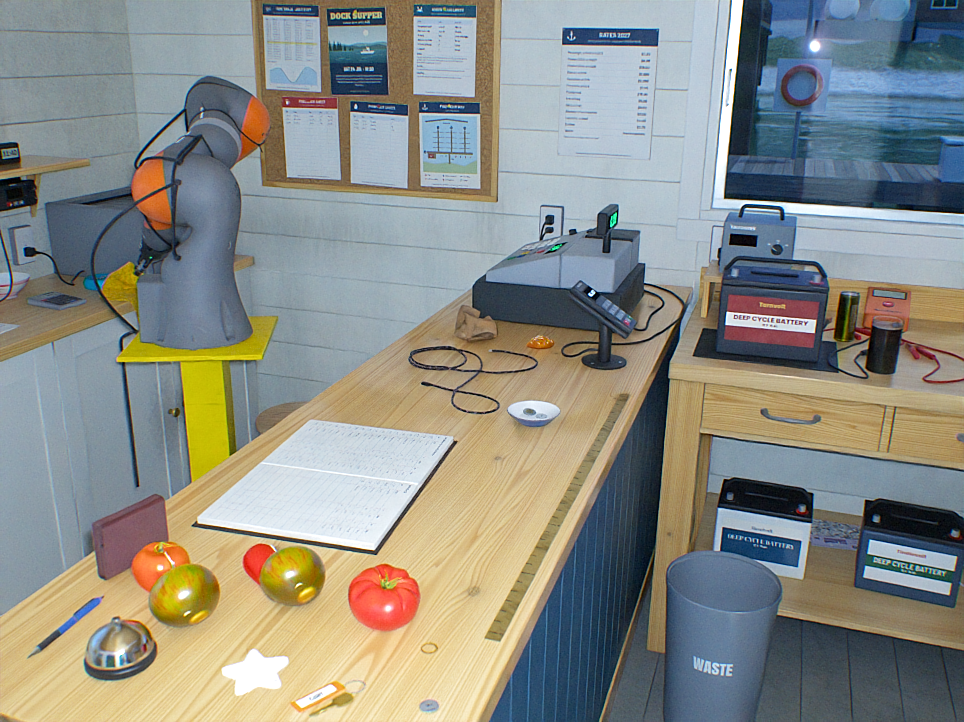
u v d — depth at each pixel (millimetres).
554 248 2581
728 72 2740
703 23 2717
